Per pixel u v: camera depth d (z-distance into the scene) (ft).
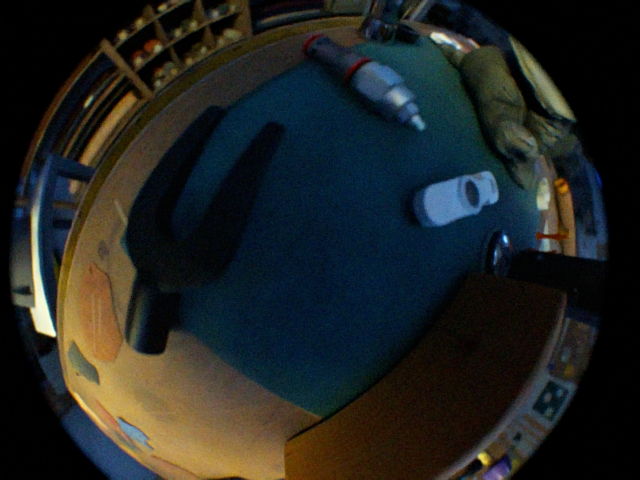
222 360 0.316
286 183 0.302
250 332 0.314
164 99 0.250
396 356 0.353
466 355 0.221
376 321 0.339
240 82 0.274
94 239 0.256
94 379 0.258
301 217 0.309
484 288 0.279
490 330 0.208
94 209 0.249
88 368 0.252
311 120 0.296
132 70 0.984
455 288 0.358
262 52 0.267
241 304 0.309
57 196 1.908
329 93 0.294
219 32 1.783
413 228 0.333
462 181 0.250
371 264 0.328
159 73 1.695
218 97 0.272
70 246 0.234
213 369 0.315
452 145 0.333
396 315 0.343
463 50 0.316
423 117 0.319
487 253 0.346
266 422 0.339
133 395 0.292
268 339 0.319
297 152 0.299
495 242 0.324
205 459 0.336
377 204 0.321
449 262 0.350
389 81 0.212
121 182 0.260
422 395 0.232
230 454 0.341
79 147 1.583
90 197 0.241
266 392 0.331
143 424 0.299
